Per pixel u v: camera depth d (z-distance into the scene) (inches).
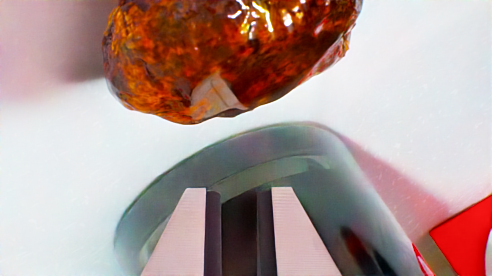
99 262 12.97
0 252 11.80
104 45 8.86
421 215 16.25
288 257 5.50
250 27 8.51
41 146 10.58
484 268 16.30
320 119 12.59
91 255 12.75
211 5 8.33
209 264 5.52
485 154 15.49
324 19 8.85
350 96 12.47
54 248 12.24
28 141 10.42
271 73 9.04
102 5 9.34
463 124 14.39
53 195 11.37
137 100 8.79
